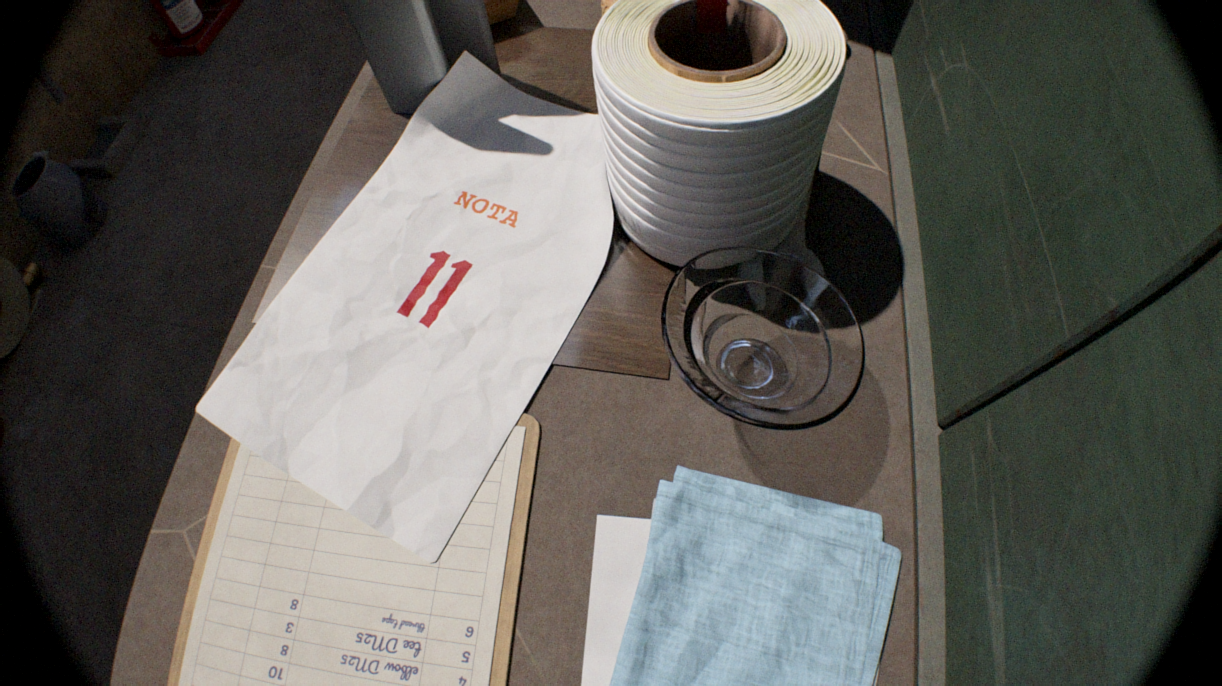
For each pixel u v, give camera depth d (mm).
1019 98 305
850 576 329
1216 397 156
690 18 356
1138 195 206
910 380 394
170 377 1475
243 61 2068
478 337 413
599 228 442
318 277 441
